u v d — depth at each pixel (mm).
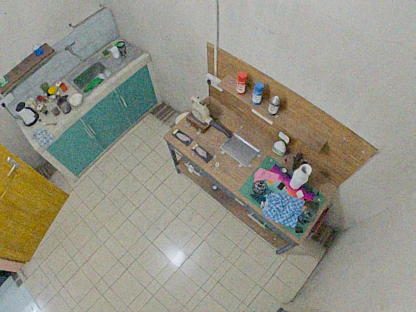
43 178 2386
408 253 1129
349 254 1939
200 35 1942
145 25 2357
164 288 2483
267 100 1934
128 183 2995
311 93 1614
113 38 2829
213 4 1598
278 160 2200
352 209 2201
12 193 2043
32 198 2324
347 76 1321
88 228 2744
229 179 2124
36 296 2357
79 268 2537
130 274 2536
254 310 2386
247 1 1403
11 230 2146
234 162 2191
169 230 2757
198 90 2619
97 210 2841
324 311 1541
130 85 2789
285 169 2114
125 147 3209
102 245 2664
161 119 3394
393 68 1080
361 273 1496
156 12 2078
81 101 2385
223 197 2693
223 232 2752
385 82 1168
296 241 1896
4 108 2168
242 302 2424
